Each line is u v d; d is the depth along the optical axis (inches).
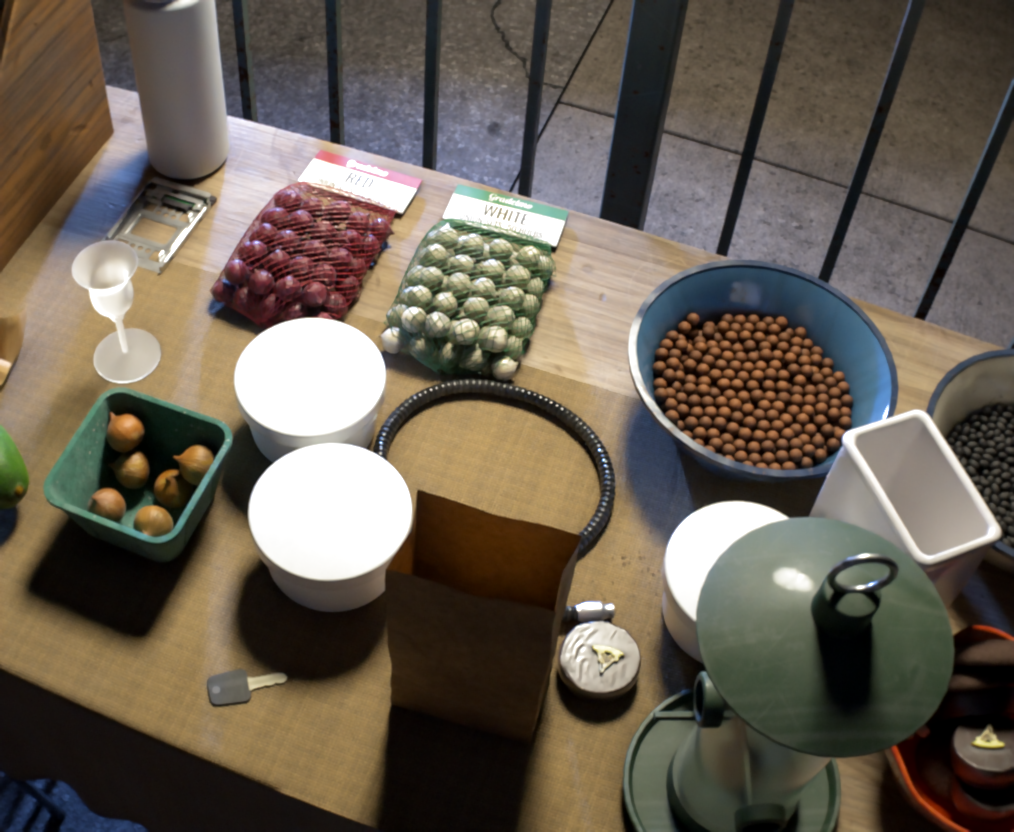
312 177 47.89
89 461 38.30
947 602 35.66
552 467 40.94
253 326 43.79
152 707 35.30
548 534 30.70
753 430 40.56
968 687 33.11
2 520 38.64
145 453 40.14
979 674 33.21
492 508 39.92
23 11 40.32
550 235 46.70
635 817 33.51
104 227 46.35
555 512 39.94
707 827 32.84
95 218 46.62
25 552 38.01
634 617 37.88
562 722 35.76
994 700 33.59
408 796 34.21
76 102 45.89
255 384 38.90
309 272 43.45
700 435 40.06
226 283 43.70
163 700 35.45
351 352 39.81
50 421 40.99
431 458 40.91
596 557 39.05
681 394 40.96
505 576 32.86
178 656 36.31
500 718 34.54
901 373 44.08
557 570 31.98
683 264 46.58
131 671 35.92
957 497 34.64
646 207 59.00
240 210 47.13
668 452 41.52
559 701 36.15
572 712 35.96
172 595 37.48
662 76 51.42
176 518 39.01
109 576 37.72
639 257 46.66
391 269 45.68
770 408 40.90
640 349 40.58
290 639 36.87
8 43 40.18
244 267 43.28
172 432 39.05
